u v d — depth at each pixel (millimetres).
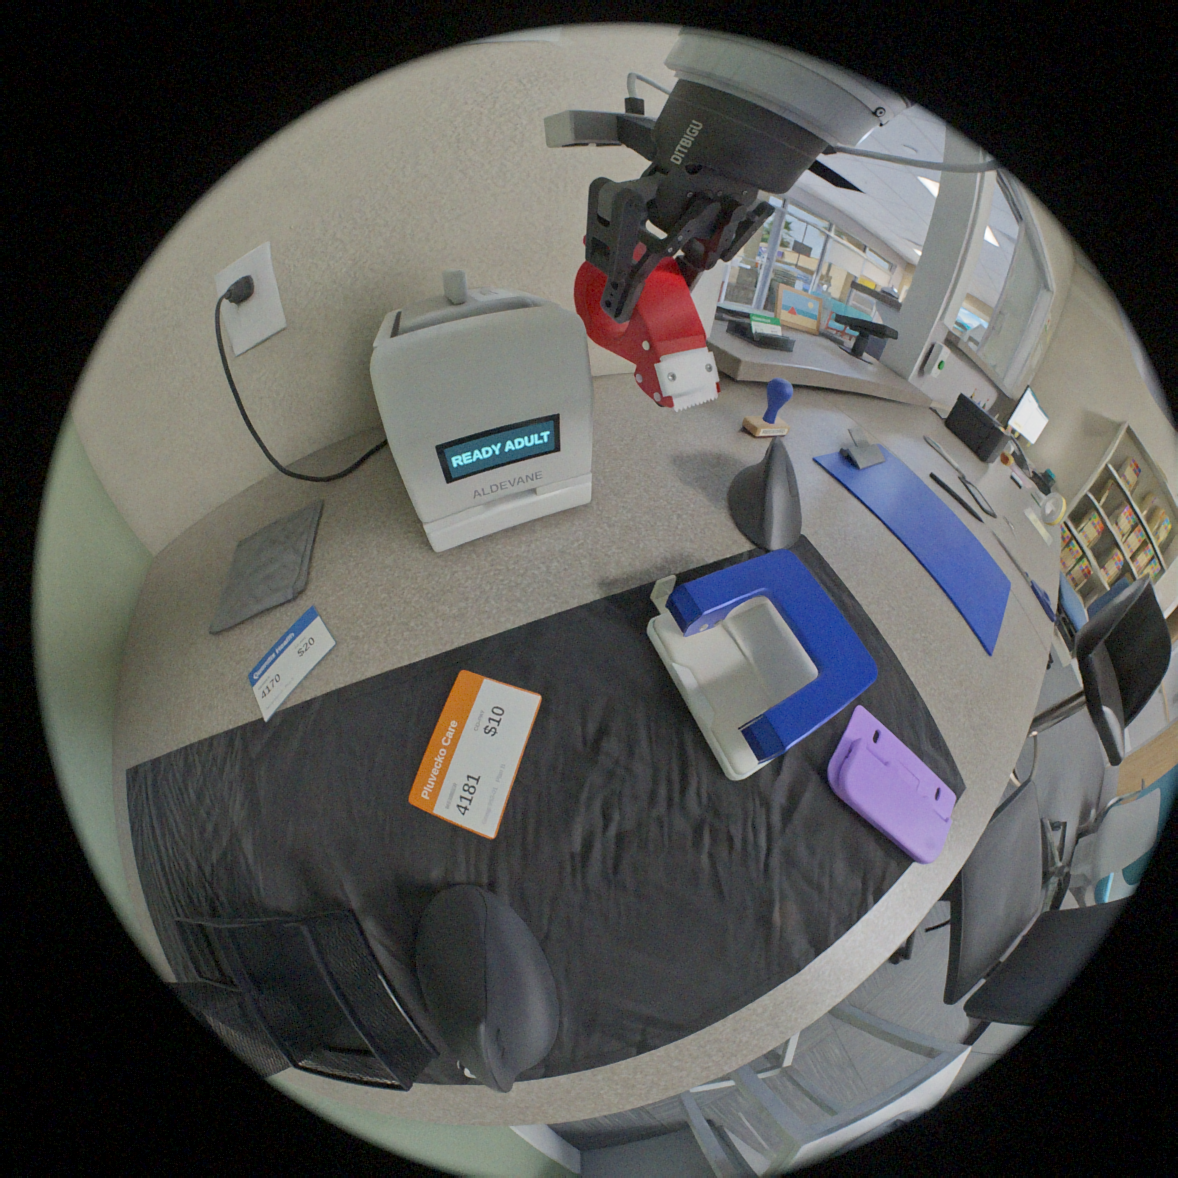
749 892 143
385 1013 67
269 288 130
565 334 168
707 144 50
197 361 121
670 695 202
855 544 296
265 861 108
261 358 190
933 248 321
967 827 151
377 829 142
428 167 115
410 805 153
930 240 308
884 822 150
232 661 175
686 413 396
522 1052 71
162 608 179
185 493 218
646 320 171
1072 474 905
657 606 231
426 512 207
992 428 542
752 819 166
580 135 61
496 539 258
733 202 94
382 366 133
